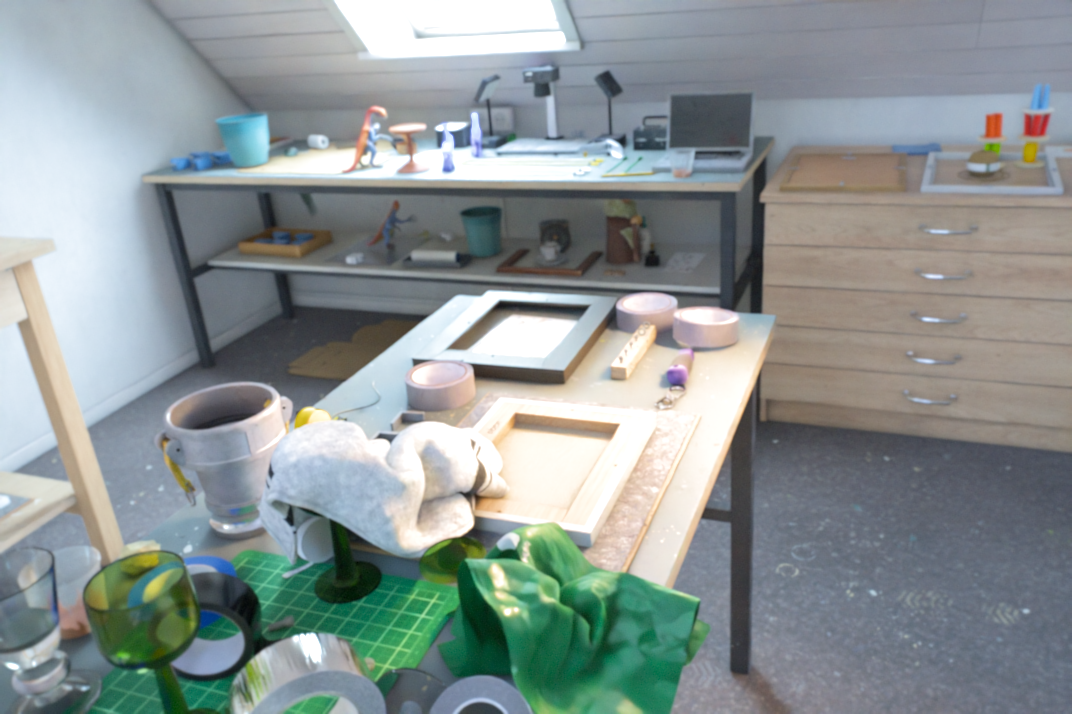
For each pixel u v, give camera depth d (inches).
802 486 101.89
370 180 119.22
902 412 109.40
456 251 131.02
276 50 139.01
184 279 140.35
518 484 46.10
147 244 138.06
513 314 69.43
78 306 127.60
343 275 136.58
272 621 38.47
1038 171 102.68
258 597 40.03
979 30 106.05
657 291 118.65
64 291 125.28
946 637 78.90
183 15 135.74
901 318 103.56
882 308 103.88
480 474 42.14
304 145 145.55
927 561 88.38
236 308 157.47
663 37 117.99
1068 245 94.20
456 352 60.86
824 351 108.51
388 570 41.17
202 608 34.10
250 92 151.81
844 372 108.68
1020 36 105.38
